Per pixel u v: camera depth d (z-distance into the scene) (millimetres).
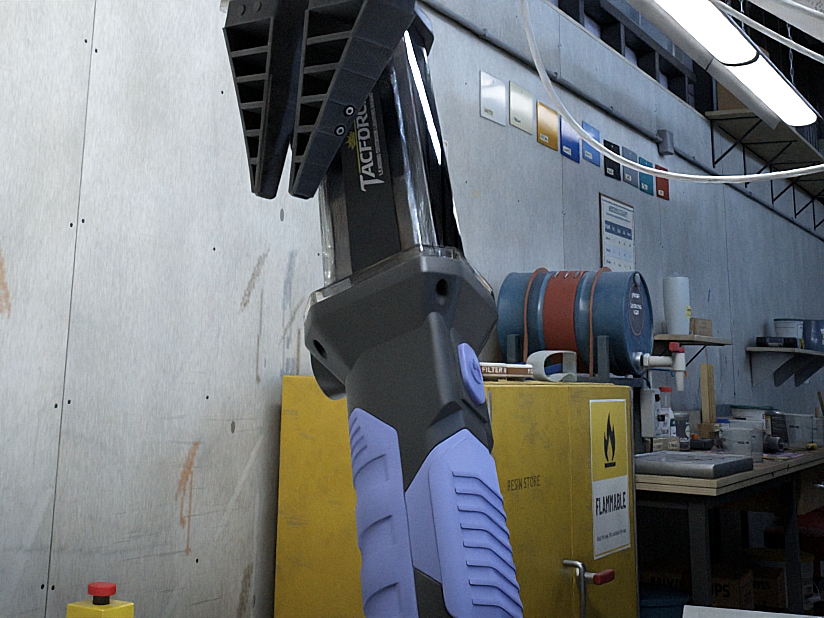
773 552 4784
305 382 2473
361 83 453
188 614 2229
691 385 5364
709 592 2925
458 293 392
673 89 5922
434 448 353
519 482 2355
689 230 5618
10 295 1934
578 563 2492
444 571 323
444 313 388
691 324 4947
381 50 451
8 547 1875
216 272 2415
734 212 6459
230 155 2500
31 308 1970
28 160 2000
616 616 2750
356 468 367
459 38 3573
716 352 5811
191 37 2427
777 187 7573
